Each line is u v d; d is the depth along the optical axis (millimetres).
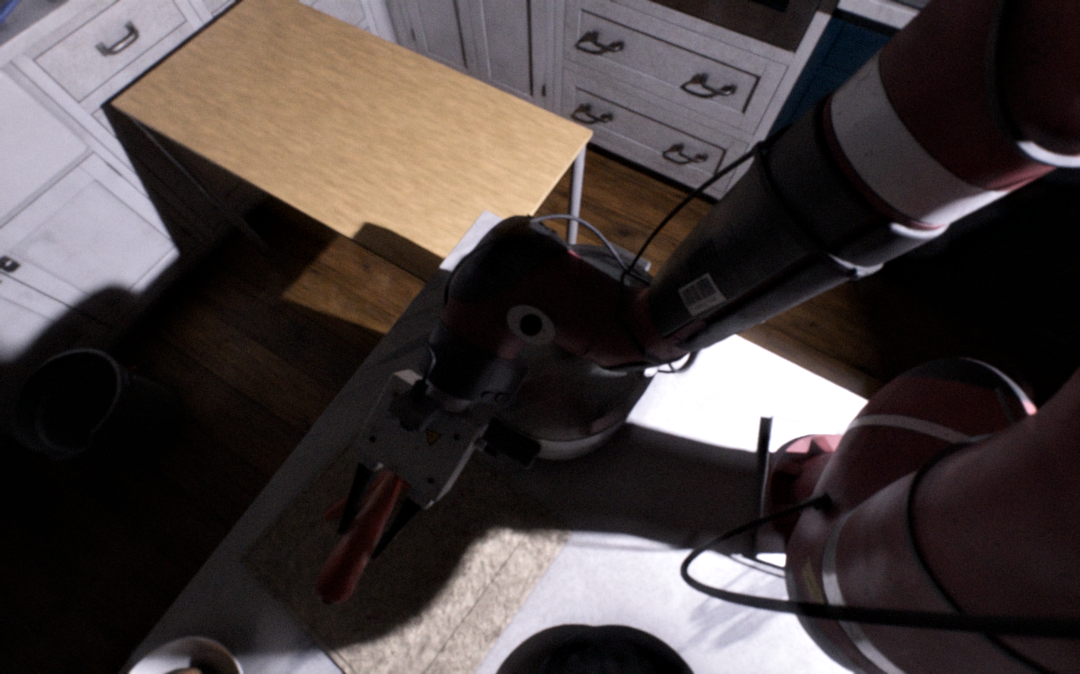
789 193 251
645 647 648
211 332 1860
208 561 705
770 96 1518
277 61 1395
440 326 454
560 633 665
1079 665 148
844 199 230
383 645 658
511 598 679
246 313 1890
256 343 1840
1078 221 1346
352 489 511
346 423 781
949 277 1709
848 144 223
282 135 1285
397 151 1260
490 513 722
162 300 1908
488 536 710
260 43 1425
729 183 1878
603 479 744
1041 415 132
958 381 403
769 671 646
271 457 1674
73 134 1329
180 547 1566
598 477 745
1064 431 120
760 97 1537
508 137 1275
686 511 725
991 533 149
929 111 193
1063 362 1781
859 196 227
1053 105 166
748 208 278
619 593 684
